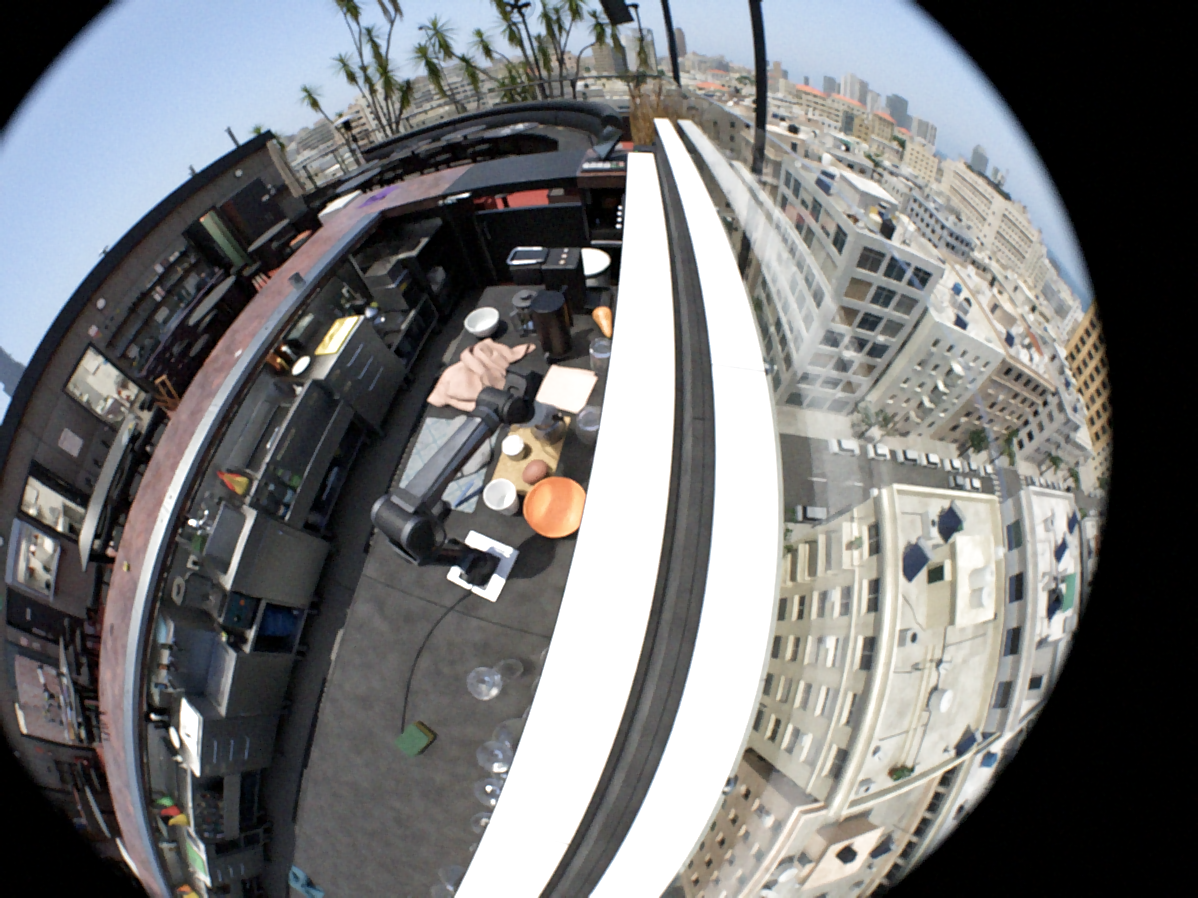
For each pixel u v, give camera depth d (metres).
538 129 3.967
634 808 0.219
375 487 2.177
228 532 1.484
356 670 0.770
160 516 1.070
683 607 0.345
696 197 0.785
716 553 0.360
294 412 1.657
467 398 1.082
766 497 0.373
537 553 0.848
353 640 0.820
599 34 3.077
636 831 0.194
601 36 3.106
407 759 0.609
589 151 1.858
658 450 0.564
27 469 1.382
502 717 0.647
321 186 7.283
